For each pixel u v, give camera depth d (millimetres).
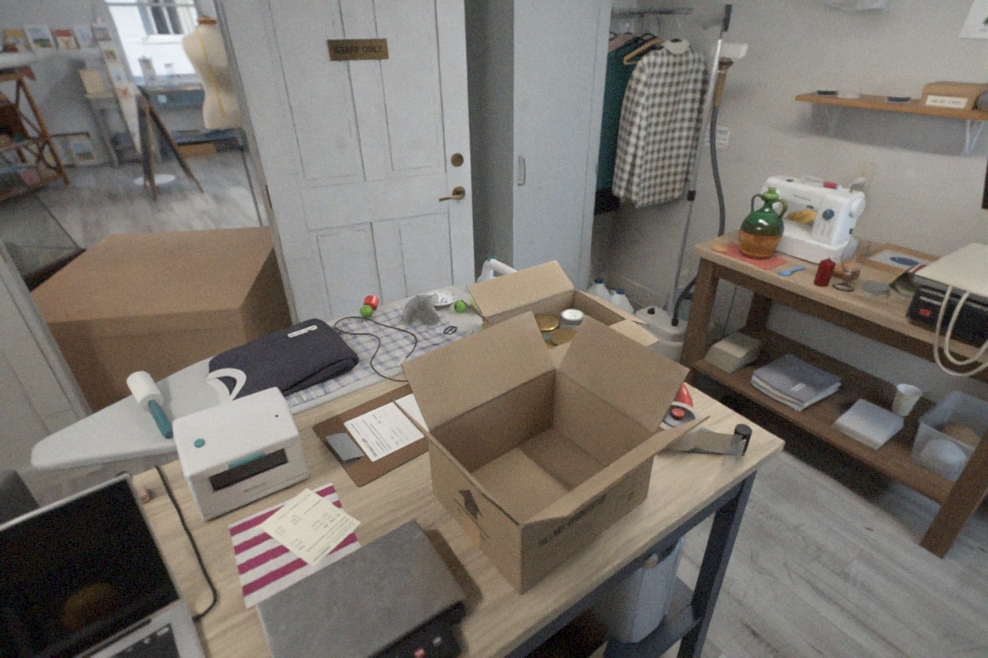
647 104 2500
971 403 2259
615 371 1021
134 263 2874
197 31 3797
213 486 976
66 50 6155
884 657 1654
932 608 1785
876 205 2315
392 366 1398
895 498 2167
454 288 1786
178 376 1372
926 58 2048
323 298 2486
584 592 877
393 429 1186
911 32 2061
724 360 2515
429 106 2268
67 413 2171
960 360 1711
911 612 1773
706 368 2550
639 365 992
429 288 2674
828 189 2092
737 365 2515
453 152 2394
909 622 1745
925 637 1707
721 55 2343
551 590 863
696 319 2483
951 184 2095
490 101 2446
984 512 2113
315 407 1260
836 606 1786
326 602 803
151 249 3034
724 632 1711
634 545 934
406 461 1103
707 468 1086
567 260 2931
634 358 1001
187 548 939
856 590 1834
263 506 1013
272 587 873
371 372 1376
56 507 733
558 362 1179
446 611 804
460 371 1004
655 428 944
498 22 2241
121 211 5212
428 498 1024
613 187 2772
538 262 2809
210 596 863
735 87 2654
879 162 2260
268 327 2883
